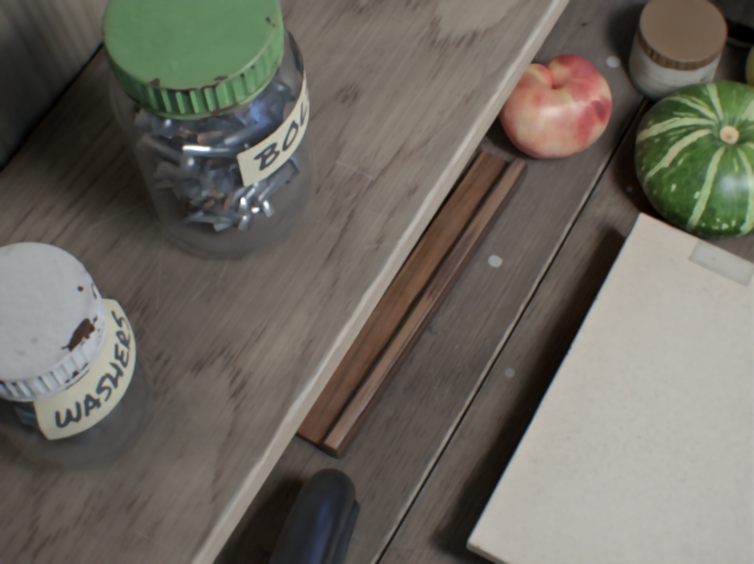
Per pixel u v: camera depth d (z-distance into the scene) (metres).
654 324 0.930
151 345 0.490
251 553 0.926
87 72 0.551
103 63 0.553
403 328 0.980
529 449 0.889
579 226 1.042
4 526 0.458
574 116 1.007
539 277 1.023
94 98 0.545
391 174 0.521
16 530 0.457
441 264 1.019
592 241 1.035
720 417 0.894
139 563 0.450
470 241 1.013
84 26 0.546
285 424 0.474
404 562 0.918
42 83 0.536
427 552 0.921
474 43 0.551
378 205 0.515
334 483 0.871
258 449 0.469
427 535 0.927
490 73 0.543
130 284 0.502
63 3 0.523
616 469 0.879
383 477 0.949
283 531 0.839
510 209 1.052
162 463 0.467
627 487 0.873
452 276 1.001
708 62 1.044
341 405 0.967
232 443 0.470
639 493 0.871
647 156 0.994
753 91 1.001
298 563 0.814
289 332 0.490
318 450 0.961
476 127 0.532
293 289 0.499
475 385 0.982
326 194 0.518
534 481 0.878
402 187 0.518
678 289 0.942
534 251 1.033
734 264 0.950
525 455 0.887
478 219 1.022
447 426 0.966
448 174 0.524
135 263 0.506
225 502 0.459
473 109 0.535
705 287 0.942
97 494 0.462
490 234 1.042
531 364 0.987
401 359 0.977
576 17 1.143
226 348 0.488
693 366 0.913
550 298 1.012
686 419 0.894
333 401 0.968
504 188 1.035
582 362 0.918
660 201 0.990
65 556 0.452
